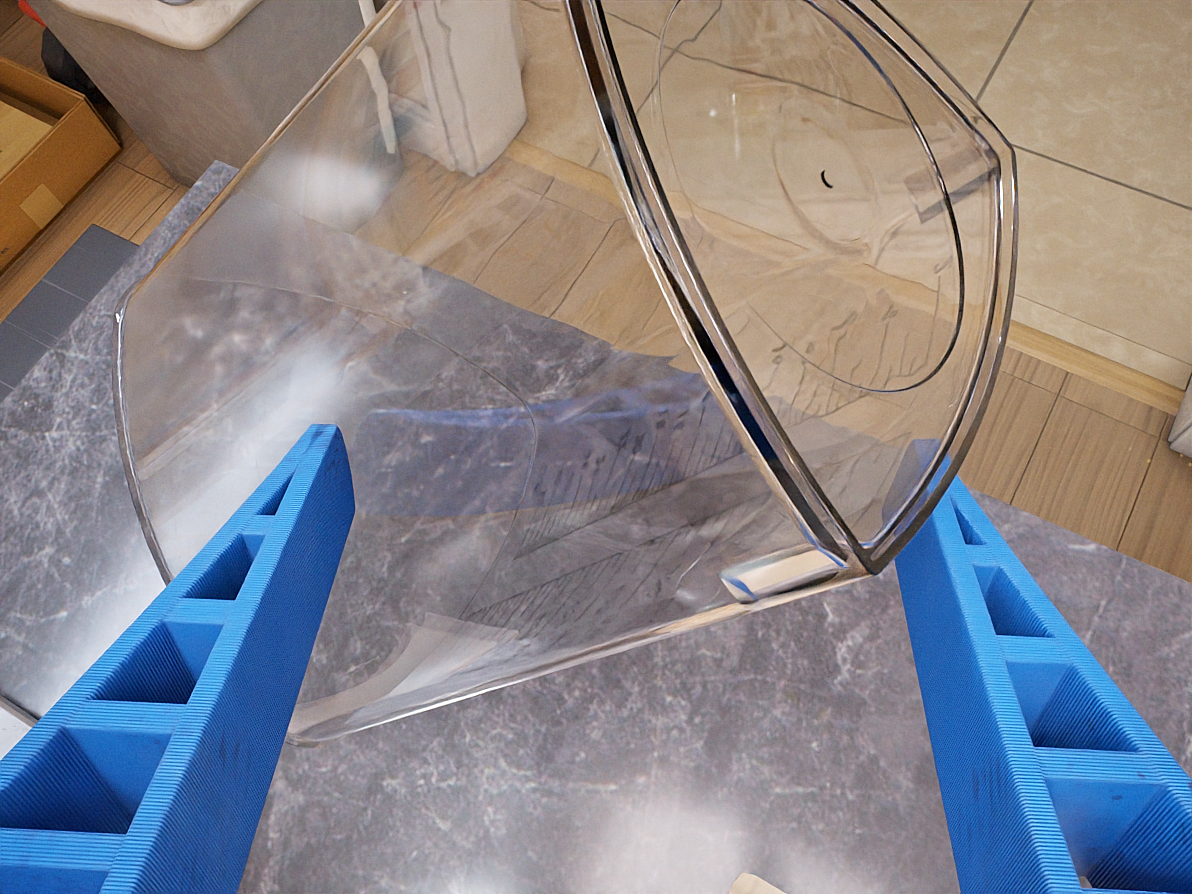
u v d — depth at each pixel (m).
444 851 0.285
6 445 0.356
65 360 0.370
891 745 0.289
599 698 0.301
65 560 0.334
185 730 0.098
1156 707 0.289
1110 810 0.099
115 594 0.327
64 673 0.316
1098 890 0.086
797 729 0.293
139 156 1.468
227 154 1.222
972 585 0.115
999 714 0.100
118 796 0.109
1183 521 1.111
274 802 0.294
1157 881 0.098
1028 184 1.332
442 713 0.302
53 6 1.107
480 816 0.289
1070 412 1.179
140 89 1.188
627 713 0.299
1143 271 1.259
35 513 0.343
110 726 0.099
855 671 0.299
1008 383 1.202
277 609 0.117
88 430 0.356
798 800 0.284
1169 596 0.303
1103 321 1.231
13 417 0.361
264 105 1.099
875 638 0.303
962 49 1.448
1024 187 1.330
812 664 0.301
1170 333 1.217
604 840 0.283
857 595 0.310
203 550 0.118
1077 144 1.356
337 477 0.139
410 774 0.295
